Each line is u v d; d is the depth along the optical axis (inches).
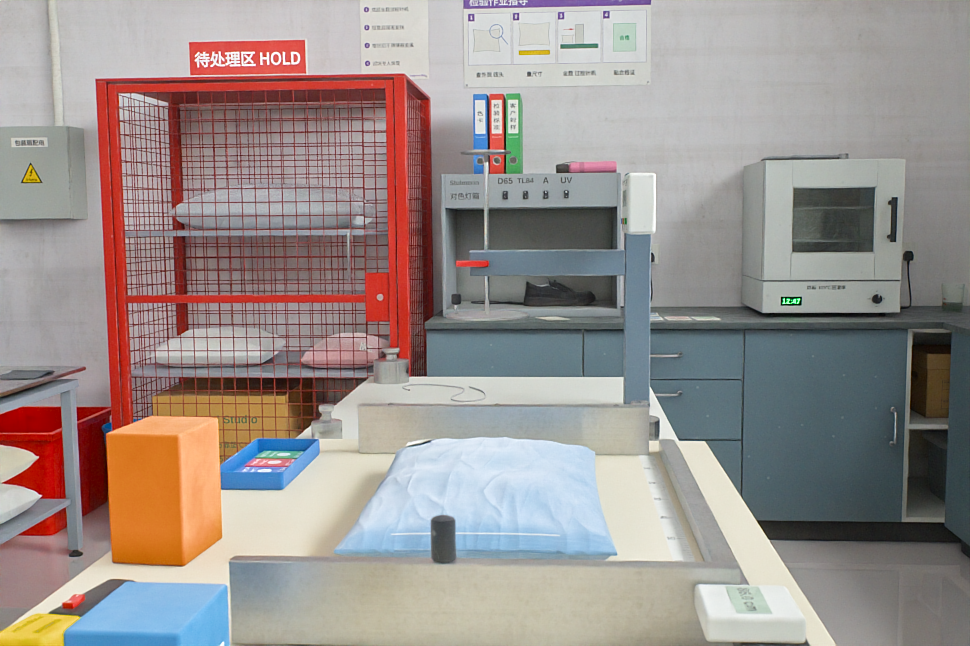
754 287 163.63
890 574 141.72
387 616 41.51
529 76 175.78
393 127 148.83
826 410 152.14
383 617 41.53
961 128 172.09
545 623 41.10
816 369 151.62
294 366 162.20
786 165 154.84
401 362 113.86
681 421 153.75
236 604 41.89
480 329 154.79
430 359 155.32
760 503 154.24
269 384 169.63
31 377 139.87
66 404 149.68
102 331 185.65
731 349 152.14
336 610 41.63
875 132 173.07
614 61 174.58
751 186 166.17
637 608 40.79
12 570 146.30
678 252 177.33
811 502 153.71
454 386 110.88
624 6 173.53
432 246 179.25
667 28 173.57
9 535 134.47
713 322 150.78
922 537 155.51
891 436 151.90
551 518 51.40
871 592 134.99
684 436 153.95
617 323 151.69
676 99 174.68
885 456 152.27
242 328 168.85
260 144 180.22
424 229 177.87
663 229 177.09
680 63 174.02
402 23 176.28
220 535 55.91
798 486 153.59
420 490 54.42
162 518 51.57
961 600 131.99
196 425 53.30
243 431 159.27
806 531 156.60
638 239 96.15
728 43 173.16
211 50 149.04
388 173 149.56
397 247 150.41
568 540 49.68
